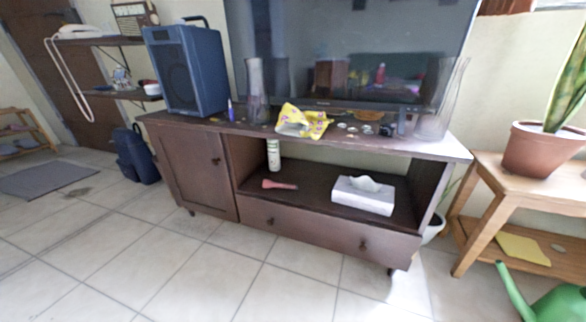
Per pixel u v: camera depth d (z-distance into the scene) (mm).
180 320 679
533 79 676
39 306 722
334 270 832
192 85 707
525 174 606
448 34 507
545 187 558
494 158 714
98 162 1708
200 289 769
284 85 716
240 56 720
